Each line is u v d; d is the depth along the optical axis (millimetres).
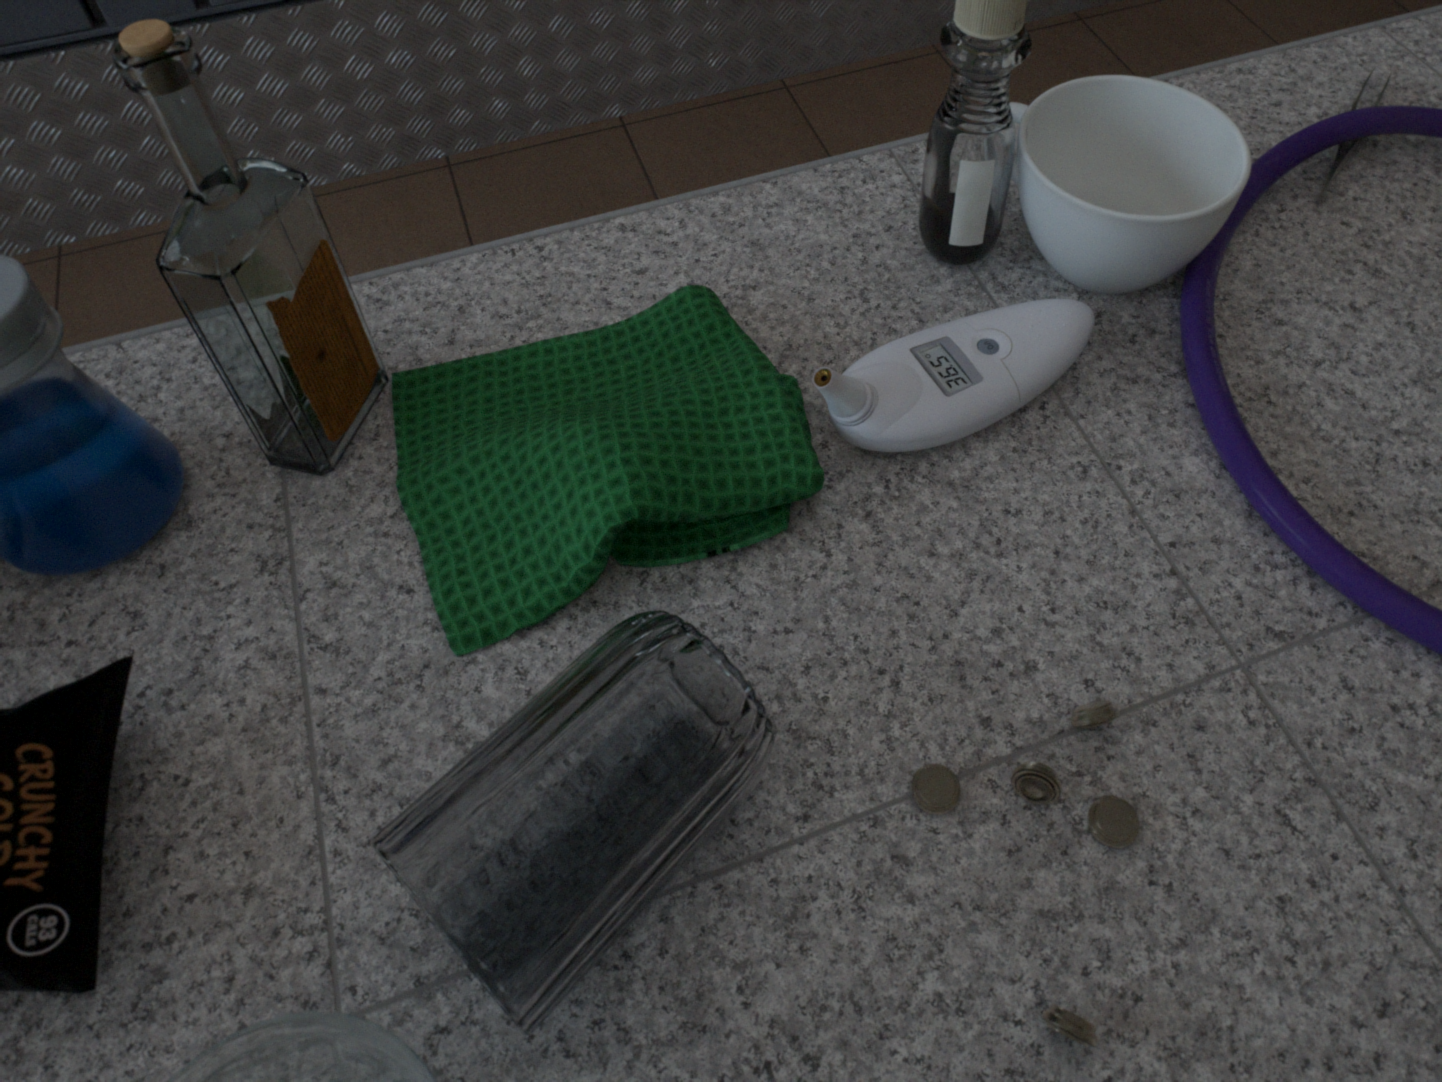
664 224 545
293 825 363
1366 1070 318
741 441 427
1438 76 619
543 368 480
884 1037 324
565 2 1829
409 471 443
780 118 2015
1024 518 436
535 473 419
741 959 337
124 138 1728
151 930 343
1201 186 509
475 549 418
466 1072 319
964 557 425
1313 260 527
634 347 484
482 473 429
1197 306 488
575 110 1979
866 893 349
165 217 1845
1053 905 346
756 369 451
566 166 1933
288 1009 329
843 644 402
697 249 534
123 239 1822
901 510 439
